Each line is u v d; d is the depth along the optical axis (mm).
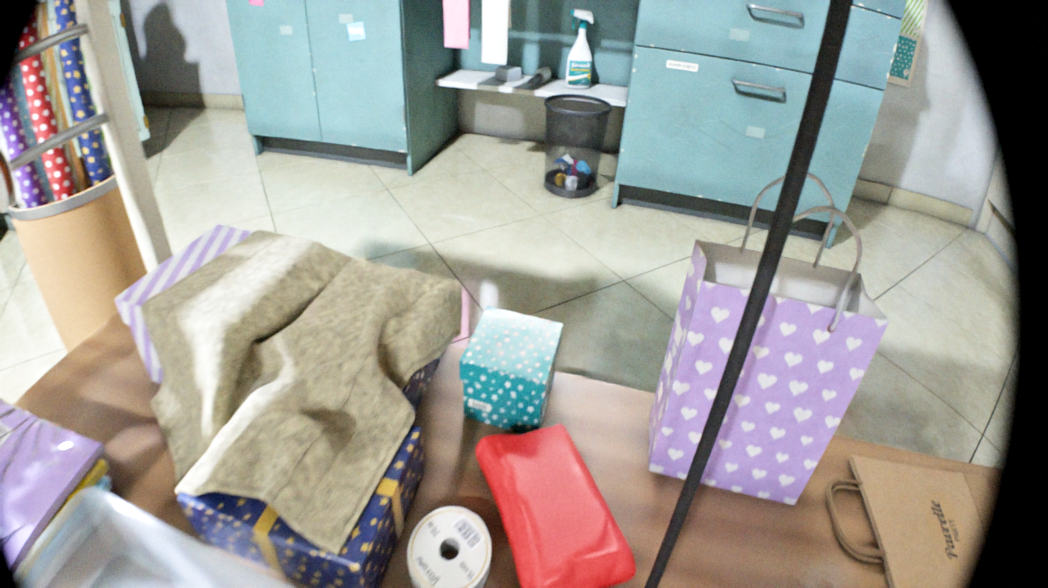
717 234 1634
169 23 2580
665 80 1488
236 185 1851
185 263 633
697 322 448
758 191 1563
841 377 429
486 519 505
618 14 1911
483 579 454
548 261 1456
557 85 2005
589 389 657
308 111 1912
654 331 1206
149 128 2494
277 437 442
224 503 430
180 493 434
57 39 559
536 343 590
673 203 1740
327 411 494
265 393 532
